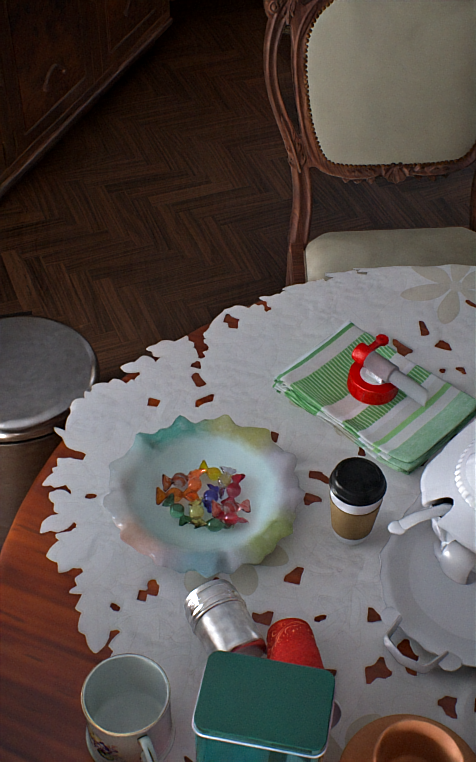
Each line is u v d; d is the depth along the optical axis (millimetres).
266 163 3191
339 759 1095
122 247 2901
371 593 1235
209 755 946
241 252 2895
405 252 2104
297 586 1240
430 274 1626
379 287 1610
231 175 3145
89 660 1169
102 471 1354
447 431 1389
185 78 3525
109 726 1109
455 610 1215
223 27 3772
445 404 1435
